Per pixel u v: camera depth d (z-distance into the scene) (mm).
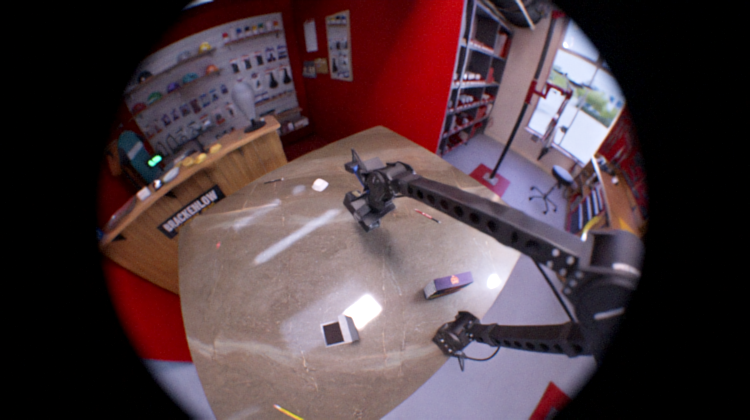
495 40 1467
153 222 737
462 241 711
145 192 601
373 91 1513
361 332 503
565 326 127
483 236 722
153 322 654
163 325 738
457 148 2834
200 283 559
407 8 757
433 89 1070
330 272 637
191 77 1209
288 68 1998
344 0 980
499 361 950
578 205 1559
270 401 326
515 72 2070
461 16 597
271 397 336
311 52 1813
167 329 755
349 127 2185
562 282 1280
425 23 768
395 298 576
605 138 1279
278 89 2206
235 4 976
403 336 492
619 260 60
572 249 105
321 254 684
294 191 908
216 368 358
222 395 298
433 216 798
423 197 290
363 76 1480
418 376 404
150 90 915
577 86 800
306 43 1757
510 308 1225
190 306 485
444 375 953
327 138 2878
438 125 1225
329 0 1064
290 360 429
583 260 90
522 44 1651
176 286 1078
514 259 639
